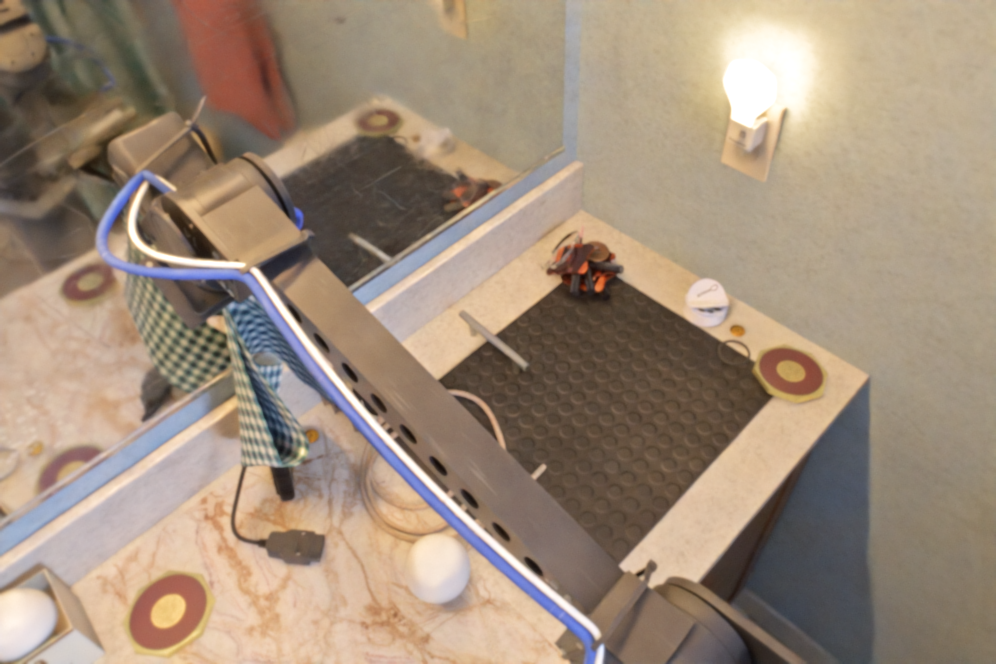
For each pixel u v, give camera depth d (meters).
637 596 0.404
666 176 1.130
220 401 0.954
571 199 1.279
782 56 0.883
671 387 1.058
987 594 1.136
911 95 0.801
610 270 1.160
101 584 0.908
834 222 0.961
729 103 0.975
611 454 0.991
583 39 1.096
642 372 1.078
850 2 0.792
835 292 1.023
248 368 0.790
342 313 0.466
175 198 0.465
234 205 0.470
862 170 0.891
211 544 0.936
